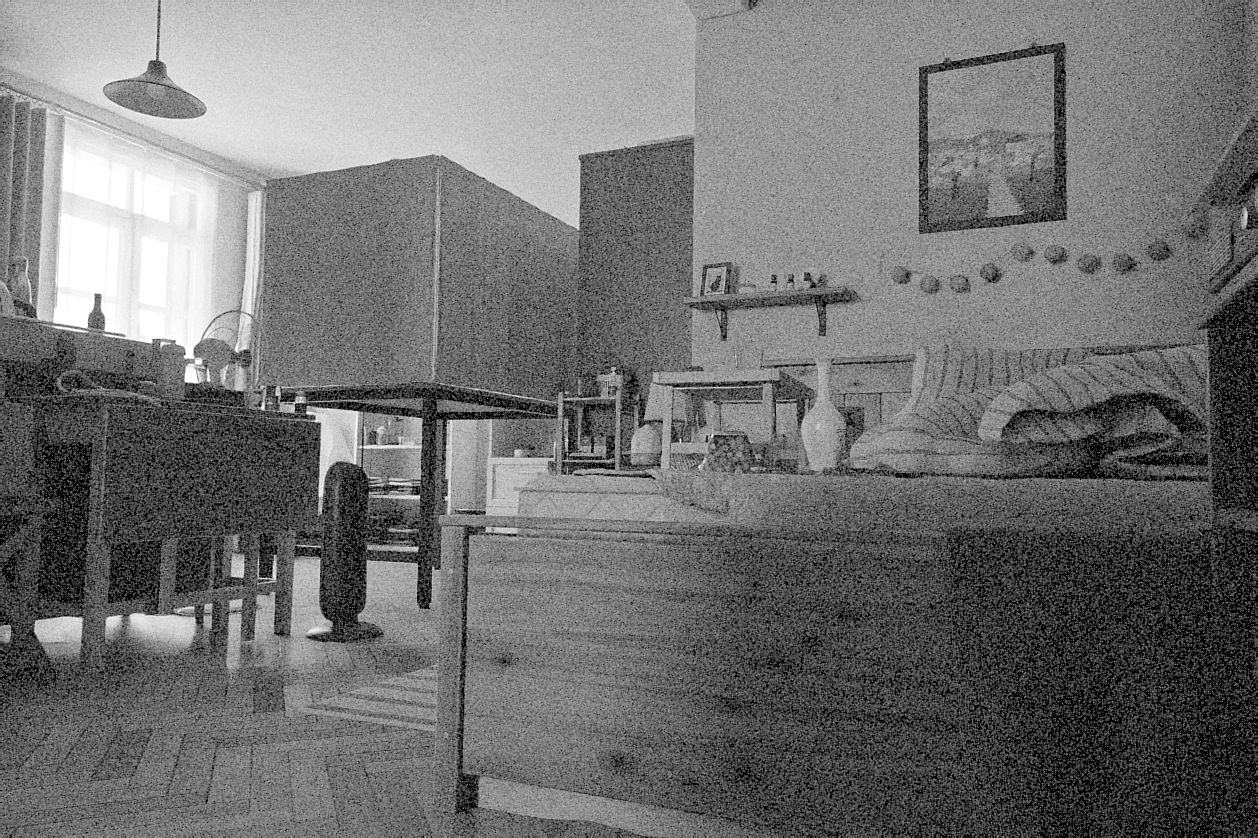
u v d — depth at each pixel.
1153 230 2.970
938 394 1.844
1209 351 1.047
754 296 3.326
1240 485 1.027
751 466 1.947
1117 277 3.002
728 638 1.309
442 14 4.176
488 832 1.348
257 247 6.167
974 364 1.839
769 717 1.278
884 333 3.287
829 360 2.112
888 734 1.213
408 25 4.284
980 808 1.152
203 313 5.917
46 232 4.910
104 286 5.266
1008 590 1.136
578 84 4.884
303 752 1.773
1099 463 1.541
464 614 1.486
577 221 5.779
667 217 3.861
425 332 3.691
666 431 2.135
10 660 2.566
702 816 1.341
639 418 3.821
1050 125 3.100
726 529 1.304
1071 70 3.099
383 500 6.193
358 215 3.892
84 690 2.263
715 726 1.308
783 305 3.444
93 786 1.582
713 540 1.464
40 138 4.851
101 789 1.568
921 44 3.303
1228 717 1.018
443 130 5.565
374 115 5.356
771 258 3.475
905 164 3.297
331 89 5.010
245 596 2.888
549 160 5.891
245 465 2.845
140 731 1.911
